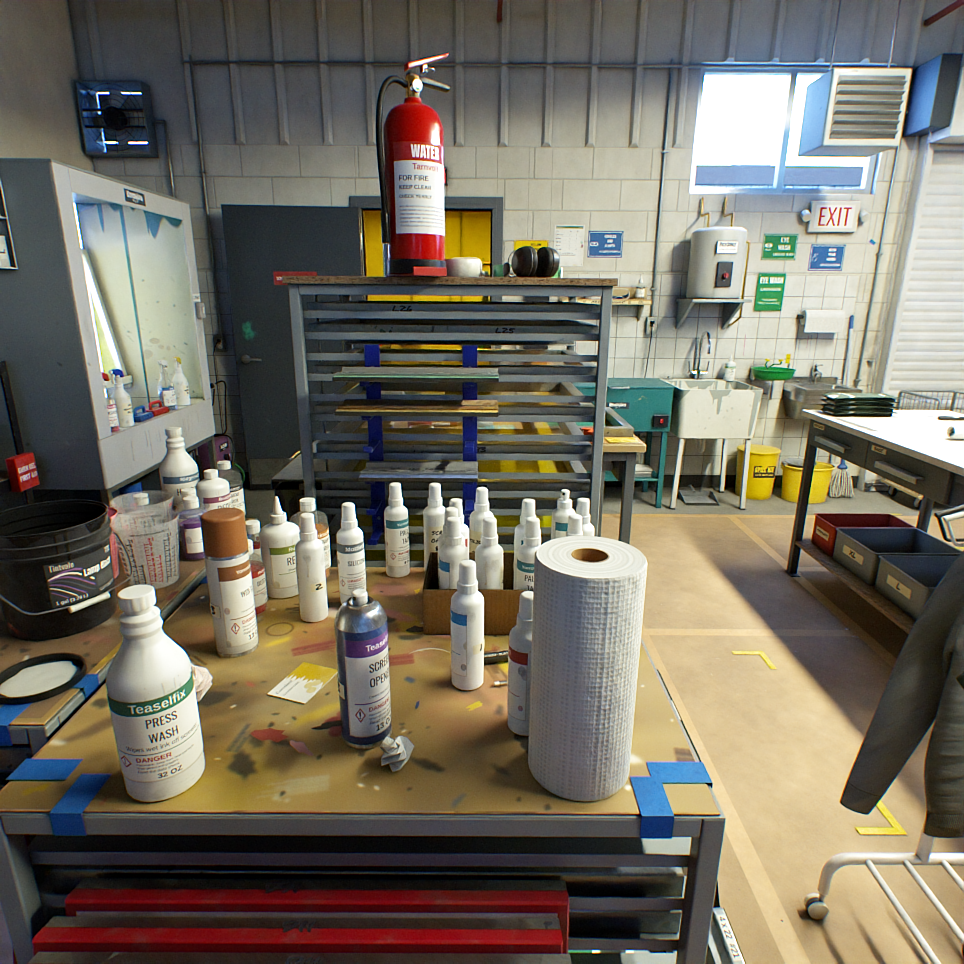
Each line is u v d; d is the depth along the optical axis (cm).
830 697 242.3
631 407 435.3
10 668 96.4
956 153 438.0
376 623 77.6
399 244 156.1
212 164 441.2
